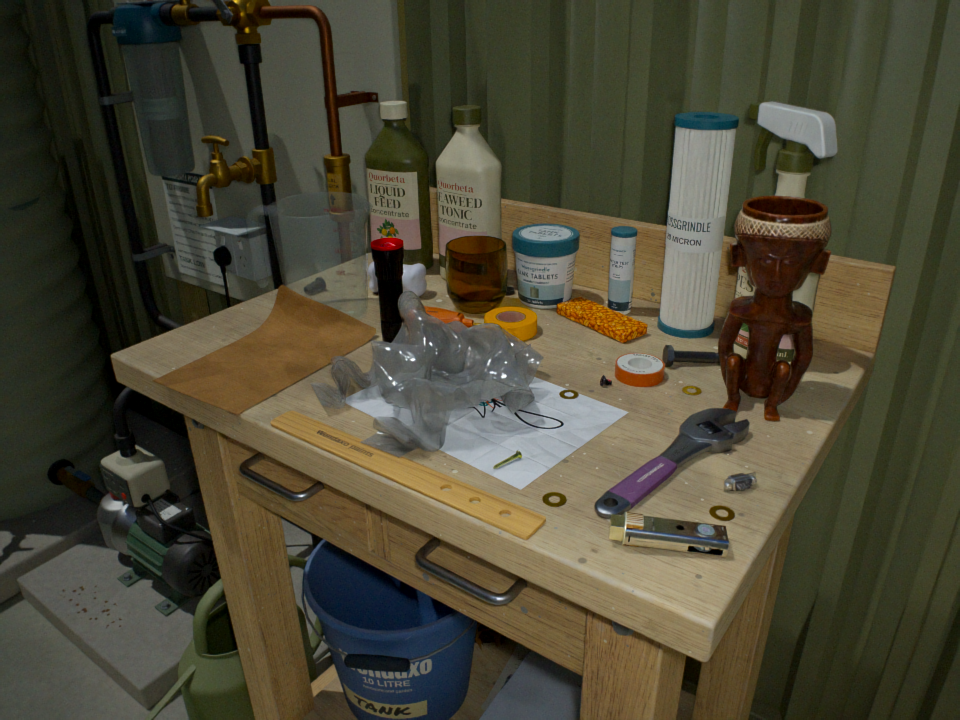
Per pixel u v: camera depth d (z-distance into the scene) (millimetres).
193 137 1583
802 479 649
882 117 897
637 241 988
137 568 1706
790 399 768
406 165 1050
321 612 1045
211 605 1269
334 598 1210
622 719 665
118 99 1602
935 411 983
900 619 1088
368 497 681
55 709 1454
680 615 513
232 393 801
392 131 1051
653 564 555
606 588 546
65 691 1494
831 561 1131
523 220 1082
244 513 978
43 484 1904
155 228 1934
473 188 1000
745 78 976
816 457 681
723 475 653
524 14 1101
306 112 1355
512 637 735
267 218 1394
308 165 1403
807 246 659
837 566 1128
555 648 703
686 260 868
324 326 934
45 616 1664
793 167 751
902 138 893
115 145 1627
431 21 1202
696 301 885
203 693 1271
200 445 949
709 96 1012
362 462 676
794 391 751
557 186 1206
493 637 1313
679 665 671
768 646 1292
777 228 658
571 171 1180
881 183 925
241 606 1059
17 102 1667
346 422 746
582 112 1132
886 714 1158
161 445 2174
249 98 1301
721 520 598
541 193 1219
